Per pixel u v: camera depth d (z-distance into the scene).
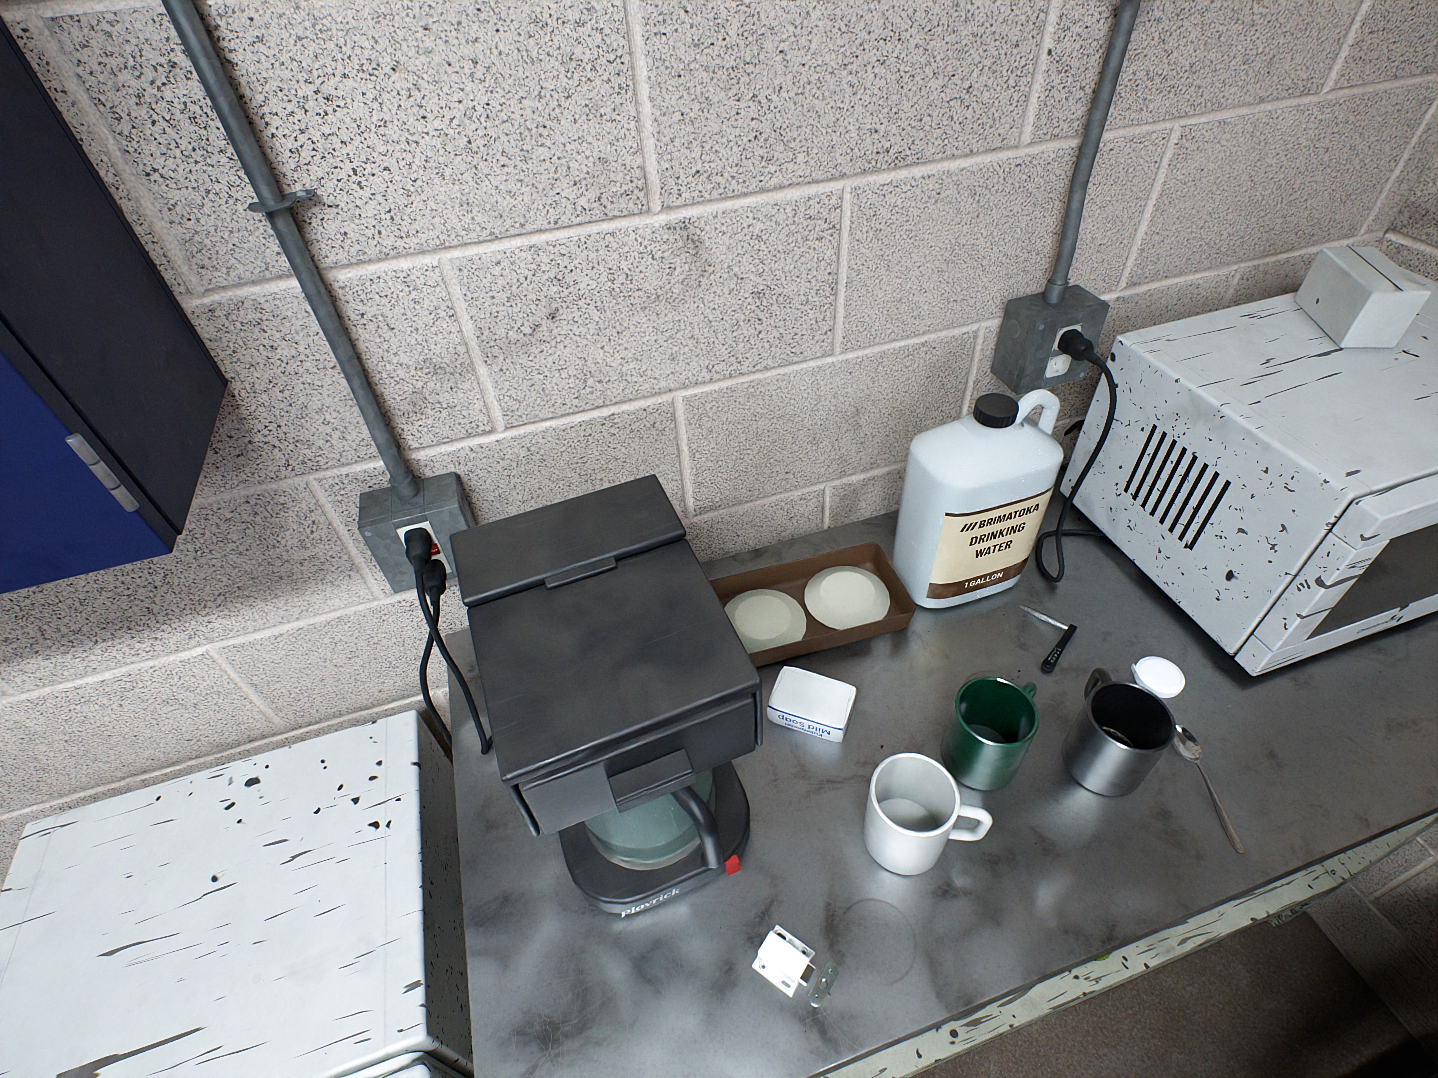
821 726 0.805
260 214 0.596
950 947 0.667
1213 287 1.004
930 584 0.910
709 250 0.738
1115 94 0.765
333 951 0.766
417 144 0.598
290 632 0.896
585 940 0.687
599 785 0.520
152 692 0.890
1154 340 0.882
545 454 0.839
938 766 0.692
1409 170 0.974
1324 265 0.877
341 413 0.730
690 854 0.700
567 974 0.668
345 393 0.718
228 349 0.657
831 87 0.671
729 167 0.690
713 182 0.695
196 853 0.849
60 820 0.888
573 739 0.493
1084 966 1.215
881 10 0.641
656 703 0.509
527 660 0.540
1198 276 0.984
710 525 1.003
